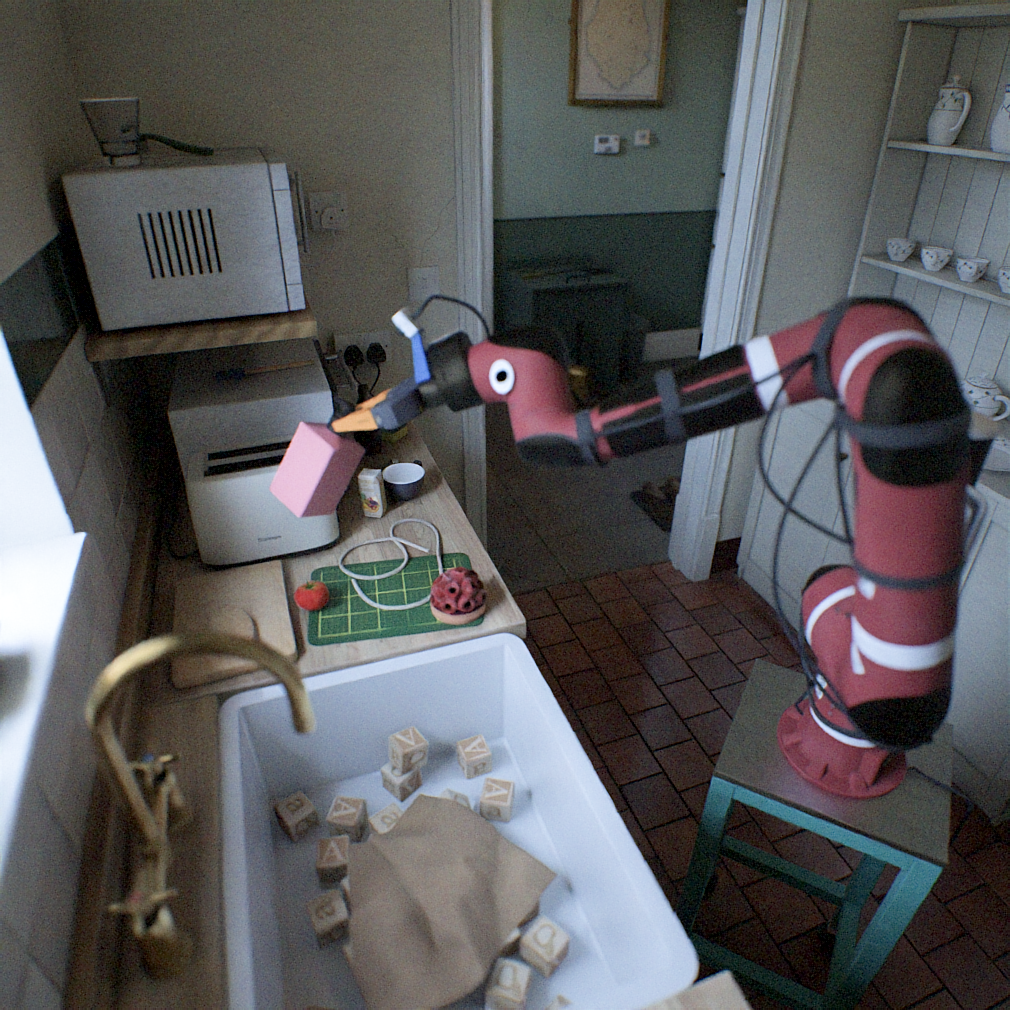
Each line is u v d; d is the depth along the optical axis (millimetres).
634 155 4234
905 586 680
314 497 1043
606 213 4361
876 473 642
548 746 1037
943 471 619
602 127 4084
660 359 5021
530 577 2802
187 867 808
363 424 994
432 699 1171
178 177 1117
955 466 619
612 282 4036
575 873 1010
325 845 1039
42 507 922
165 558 1349
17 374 834
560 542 3017
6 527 917
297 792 1118
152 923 687
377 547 1387
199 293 1217
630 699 2246
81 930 683
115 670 622
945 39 1927
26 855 625
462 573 1180
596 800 908
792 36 1832
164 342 1205
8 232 872
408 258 1803
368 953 897
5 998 529
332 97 1561
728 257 2207
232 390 1408
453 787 1188
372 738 1168
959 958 1536
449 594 1166
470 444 2132
